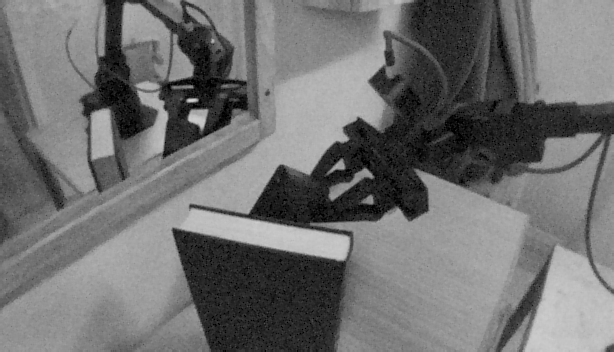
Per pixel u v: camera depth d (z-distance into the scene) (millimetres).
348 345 431
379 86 350
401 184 372
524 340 476
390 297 492
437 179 725
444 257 552
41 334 311
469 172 1537
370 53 666
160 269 431
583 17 1265
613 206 1505
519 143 371
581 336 444
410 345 429
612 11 1168
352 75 641
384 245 576
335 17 534
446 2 654
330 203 391
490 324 448
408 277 521
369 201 666
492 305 473
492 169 1545
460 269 531
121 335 409
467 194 685
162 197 396
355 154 433
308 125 586
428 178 728
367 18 611
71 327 342
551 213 1752
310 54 520
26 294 287
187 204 432
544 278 561
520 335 1374
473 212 641
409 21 759
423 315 466
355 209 400
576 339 442
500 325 540
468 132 408
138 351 411
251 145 490
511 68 898
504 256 550
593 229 1621
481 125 392
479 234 593
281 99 506
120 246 369
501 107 377
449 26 665
